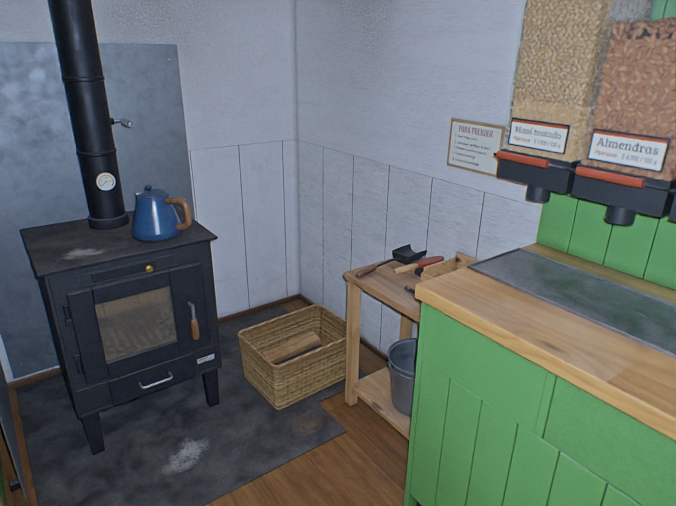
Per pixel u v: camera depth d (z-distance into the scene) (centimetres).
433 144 186.5
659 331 108.4
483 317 113.5
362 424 201.2
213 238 178.2
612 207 112.8
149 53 205.9
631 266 135.3
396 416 192.1
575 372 96.3
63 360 167.1
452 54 170.4
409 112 193.0
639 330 108.7
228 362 238.8
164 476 175.3
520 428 114.7
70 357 164.5
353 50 211.8
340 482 174.3
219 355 200.0
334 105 231.2
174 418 202.6
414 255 195.5
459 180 180.1
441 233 193.4
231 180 250.1
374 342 247.5
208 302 189.0
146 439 191.6
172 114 219.3
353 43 210.8
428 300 126.2
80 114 168.0
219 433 195.1
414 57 184.7
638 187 100.1
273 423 200.6
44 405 208.7
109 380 174.8
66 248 166.3
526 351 104.7
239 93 237.9
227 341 255.7
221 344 253.1
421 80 184.4
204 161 238.5
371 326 246.6
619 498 97.9
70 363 165.2
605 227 138.8
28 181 195.0
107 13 195.4
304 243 283.0
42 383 222.2
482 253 178.9
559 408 104.7
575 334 107.2
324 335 245.1
